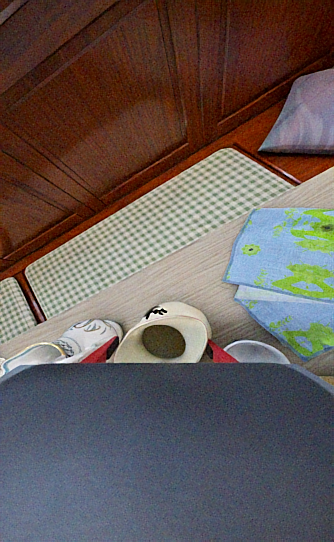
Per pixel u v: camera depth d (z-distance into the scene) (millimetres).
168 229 587
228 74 470
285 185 522
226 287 250
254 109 610
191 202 586
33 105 358
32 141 416
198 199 582
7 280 748
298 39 468
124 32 324
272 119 614
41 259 720
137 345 171
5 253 723
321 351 205
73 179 549
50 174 501
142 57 365
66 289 649
